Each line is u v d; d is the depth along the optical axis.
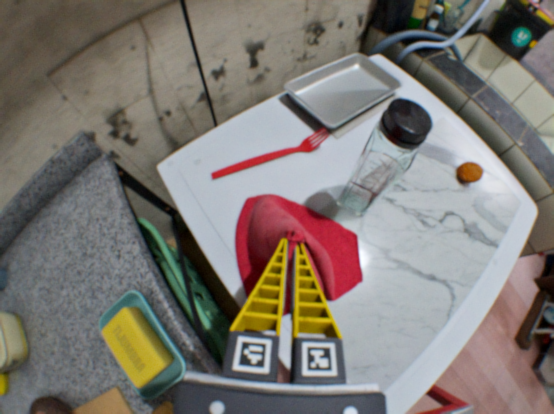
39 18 0.096
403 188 0.343
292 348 0.101
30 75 0.133
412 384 0.245
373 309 0.277
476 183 0.360
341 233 0.304
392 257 0.303
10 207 0.200
